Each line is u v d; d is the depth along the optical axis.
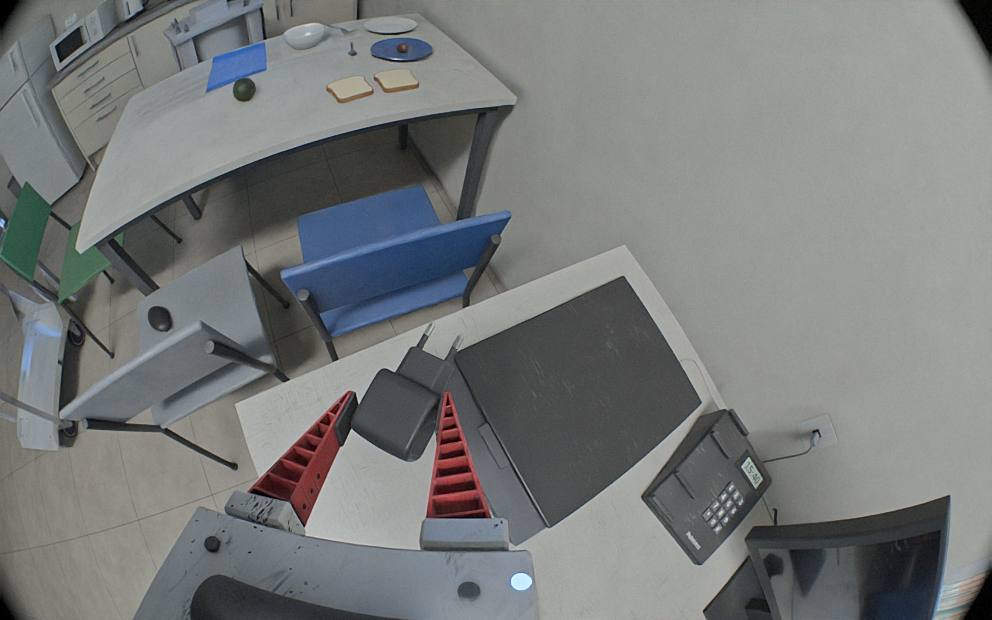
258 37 0.978
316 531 0.352
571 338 0.491
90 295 0.948
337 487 0.385
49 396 0.569
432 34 0.982
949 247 0.146
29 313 0.595
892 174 0.211
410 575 0.076
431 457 0.429
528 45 0.746
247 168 0.639
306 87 0.721
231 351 0.481
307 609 0.055
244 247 1.271
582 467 0.413
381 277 0.585
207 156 0.565
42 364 0.594
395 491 0.400
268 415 0.401
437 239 0.536
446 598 0.070
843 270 0.341
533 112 0.859
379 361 0.471
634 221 0.724
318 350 1.169
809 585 0.219
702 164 0.518
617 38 0.530
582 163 0.791
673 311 0.715
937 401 0.185
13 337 0.603
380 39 0.909
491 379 0.442
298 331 1.180
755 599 0.362
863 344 0.328
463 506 0.119
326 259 0.457
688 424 0.524
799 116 0.316
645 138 0.603
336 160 1.580
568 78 0.697
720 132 0.456
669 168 0.586
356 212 0.920
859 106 0.217
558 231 0.986
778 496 0.536
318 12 1.525
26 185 0.325
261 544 0.077
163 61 1.092
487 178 1.221
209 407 0.973
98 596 0.380
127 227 0.505
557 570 0.388
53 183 0.895
